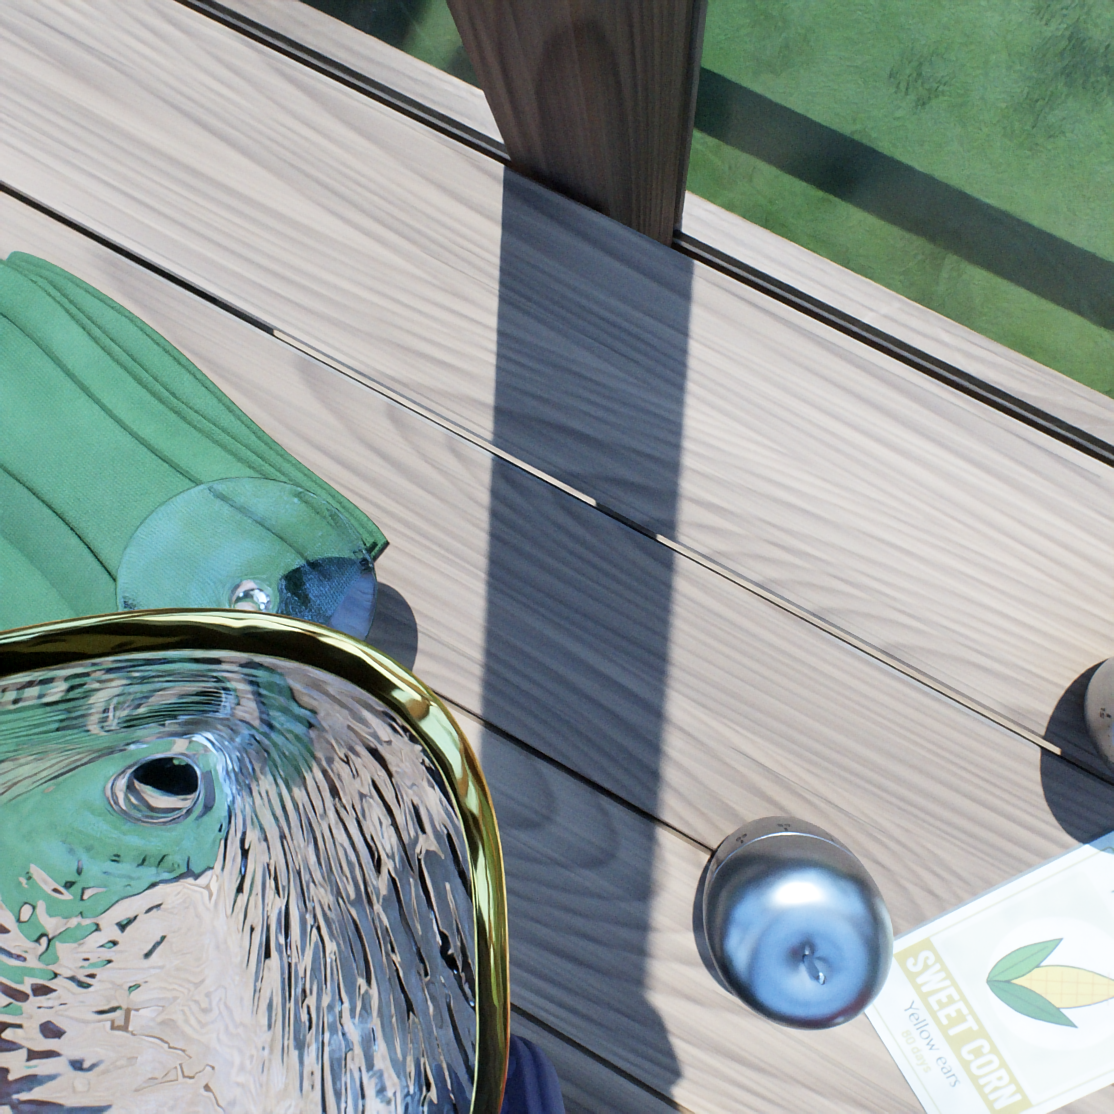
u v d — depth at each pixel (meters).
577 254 0.263
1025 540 0.250
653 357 0.262
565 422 0.267
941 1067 0.261
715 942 0.219
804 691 0.262
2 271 0.277
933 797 0.258
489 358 0.269
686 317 0.260
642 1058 0.277
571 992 0.279
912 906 0.261
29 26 0.284
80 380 0.272
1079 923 0.253
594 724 0.272
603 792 0.278
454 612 0.276
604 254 0.262
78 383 0.271
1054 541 0.249
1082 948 0.253
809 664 0.261
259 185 0.277
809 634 0.261
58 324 0.275
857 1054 0.267
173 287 0.283
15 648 0.051
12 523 0.273
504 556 0.273
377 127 0.270
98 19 0.281
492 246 0.267
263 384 0.281
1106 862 0.250
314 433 0.279
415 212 0.270
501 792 0.278
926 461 0.253
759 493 0.260
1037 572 0.250
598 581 0.269
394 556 0.278
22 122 0.287
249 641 0.056
